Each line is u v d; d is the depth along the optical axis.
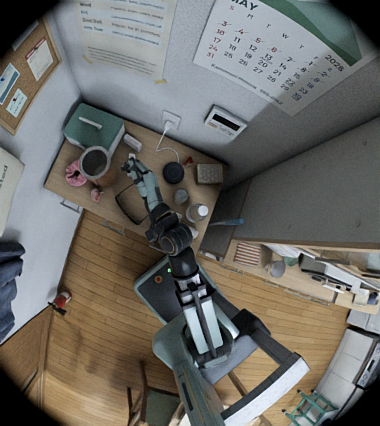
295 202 0.608
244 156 0.897
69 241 1.536
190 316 0.623
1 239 0.603
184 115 0.769
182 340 0.763
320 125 0.506
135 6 0.325
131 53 0.504
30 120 0.558
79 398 1.469
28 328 1.024
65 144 0.873
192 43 0.419
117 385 1.588
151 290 1.492
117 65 0.573
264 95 0.504
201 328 0.642
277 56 0.361
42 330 1.321
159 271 1.513
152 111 0.818
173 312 1.512
